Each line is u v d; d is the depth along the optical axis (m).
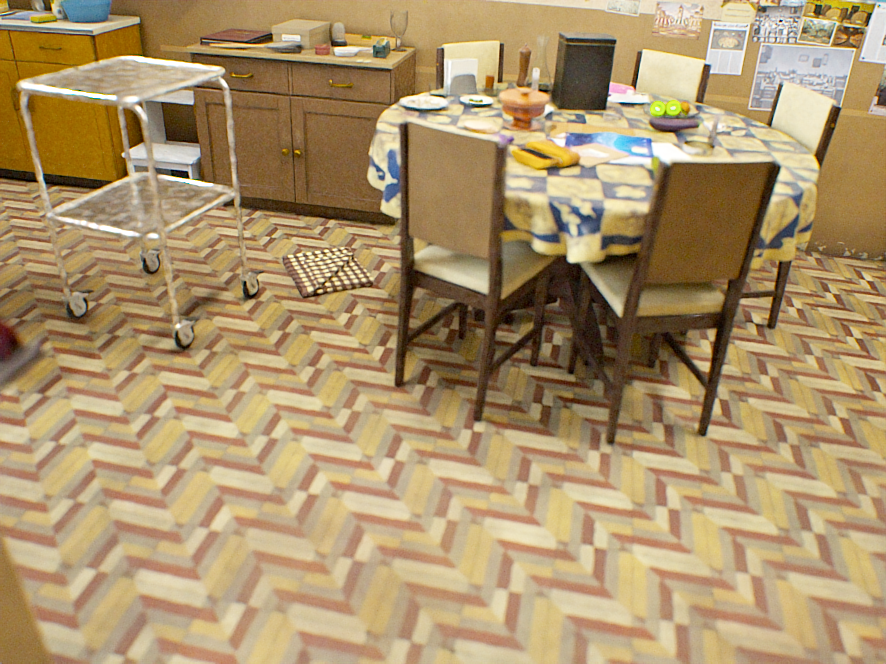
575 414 2.453
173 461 2.168
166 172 4.126
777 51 3.287
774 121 2.837
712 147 2.483
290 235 3.582
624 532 2.006
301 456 2.214
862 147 3.410
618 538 1.986
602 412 2.469
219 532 1.941
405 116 2.694
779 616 1.783
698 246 2.019
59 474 2.096
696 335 2.932
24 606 1.136
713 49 3.340
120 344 2.693
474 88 3.045
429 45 3.603
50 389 2.439
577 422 2.417
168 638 1.659
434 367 2.656
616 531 2.008
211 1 3.716
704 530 2.023
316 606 1.755
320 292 3.076
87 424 2.293
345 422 2.363
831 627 1.759
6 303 2.910
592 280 2.377
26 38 3.585
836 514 2.094
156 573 1.815
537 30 3.464
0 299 2.935
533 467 2.219
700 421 2.368
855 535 2.025
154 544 1.894
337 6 3.601
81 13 3.566
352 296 3.082
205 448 2.224
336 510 2.030
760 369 2.738
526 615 1.760
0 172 4.092
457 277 2.284
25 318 2.818
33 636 1.167
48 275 3.126
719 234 2.008
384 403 2.459
